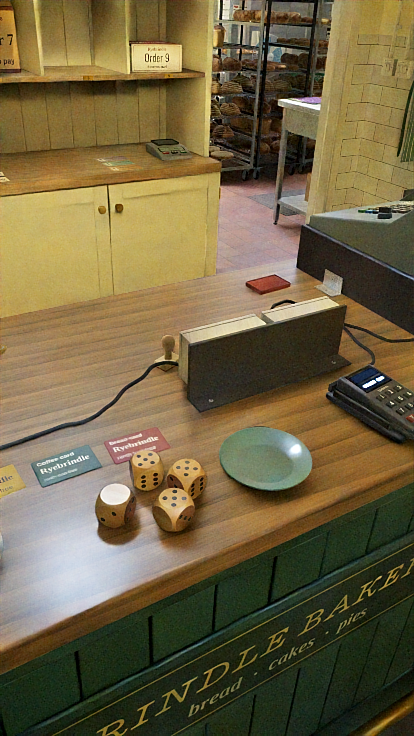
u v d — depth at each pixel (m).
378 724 1.199
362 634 1.126
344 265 1.278
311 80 5.418
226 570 0.757
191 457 0.828
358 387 0.911
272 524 0.726
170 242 2.603
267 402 0.948
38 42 2.076
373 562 0.970
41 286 2.393
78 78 2.192
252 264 3.845
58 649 0.658
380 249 1.183
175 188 2.477
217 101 5.561
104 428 0.877
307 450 0.820
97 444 0.845
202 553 0.685
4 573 0.652
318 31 5.198
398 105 3.232
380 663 1.262
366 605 1.044
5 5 2.070
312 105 3.915
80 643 0.674
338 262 1.293
